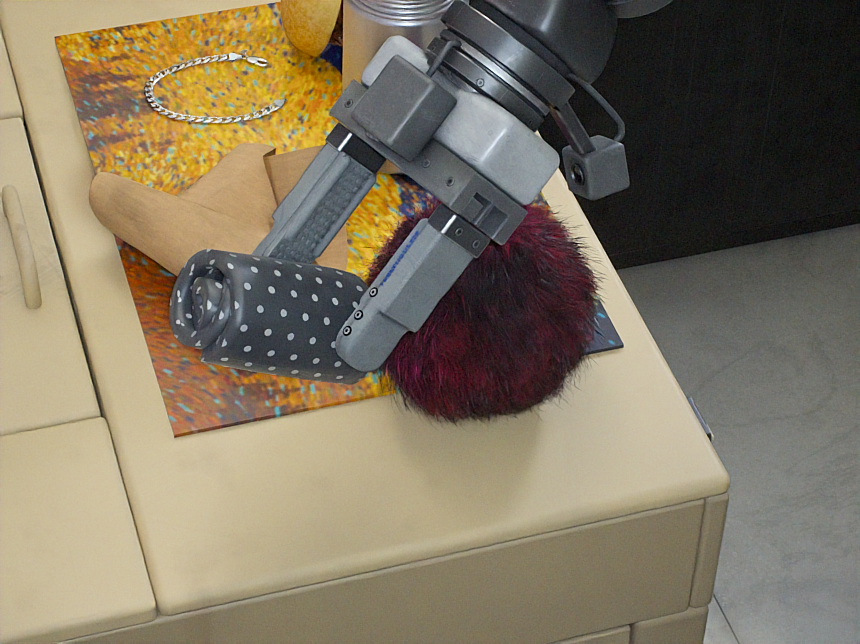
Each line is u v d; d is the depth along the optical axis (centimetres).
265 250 100.1
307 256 101.6
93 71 132.3
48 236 121.3
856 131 200.4
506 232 97.1
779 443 188.2
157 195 114.9
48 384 112.4
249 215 121.9
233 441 109.5
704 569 112.7
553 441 110.0
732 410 191.1
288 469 108.1
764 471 185.6
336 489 107.2
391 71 95.3
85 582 102.4
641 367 114.2
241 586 102.6
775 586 176.0
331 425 110.5
